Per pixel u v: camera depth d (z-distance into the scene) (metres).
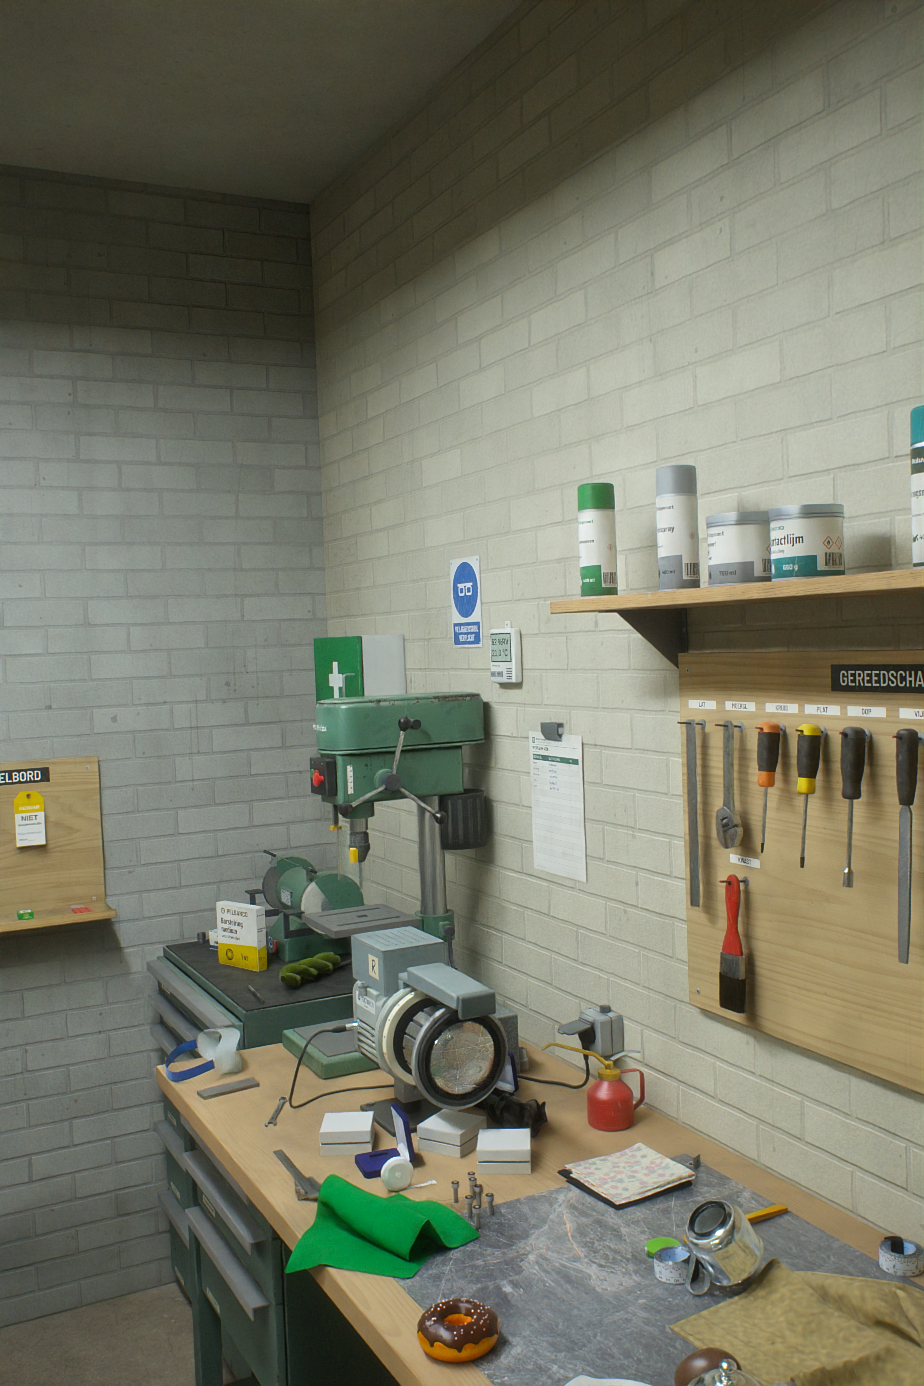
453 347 2.953
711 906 2.163
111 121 3.099
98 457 3.468
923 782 1.731
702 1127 2.252
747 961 2.085
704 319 2.129
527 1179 2.097
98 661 3.478
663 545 2.007
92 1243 3.499
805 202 1.903
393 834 3.416
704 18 2.089
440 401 3.028
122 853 3.517
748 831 2.066
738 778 2.081
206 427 3.603
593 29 2.376
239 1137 2.324
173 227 3.550
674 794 2.274
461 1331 1.569
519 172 2.645
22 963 3.401
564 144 2.486
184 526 3.579
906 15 1.714
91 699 3.471
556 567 2.595
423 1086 2.162
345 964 3.227
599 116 2.374
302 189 3.608
